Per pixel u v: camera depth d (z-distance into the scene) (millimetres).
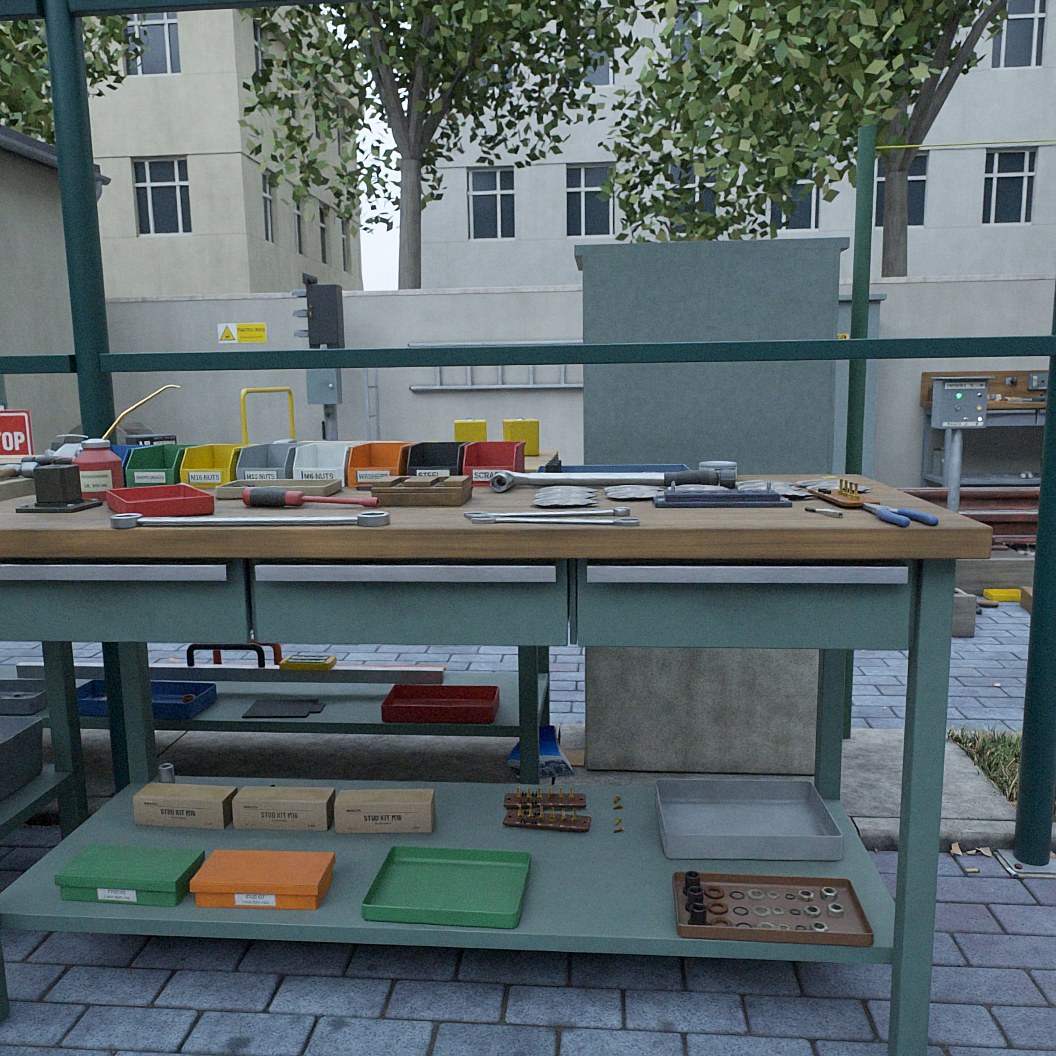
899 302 8028
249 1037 1530
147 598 1410
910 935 1385
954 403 4135
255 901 1574
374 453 1966
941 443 8185
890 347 1862
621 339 2259
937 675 1319
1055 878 1977
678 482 1706
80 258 1983
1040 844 1999
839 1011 1570
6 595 1430
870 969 1680
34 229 7939
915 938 1385
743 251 2201
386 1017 1581
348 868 1703
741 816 1870
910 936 1385
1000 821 2141
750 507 1455
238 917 1553
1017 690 3129
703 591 1332
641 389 2274
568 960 1724
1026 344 1839
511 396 8456
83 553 1362
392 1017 1579
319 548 1329
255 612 1417
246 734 2743
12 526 1382
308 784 2060
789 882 1609
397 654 3652
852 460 2510
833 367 2225
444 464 1964
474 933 1503
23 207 7790
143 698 2058
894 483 8276
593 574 1316
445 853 1712
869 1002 1592
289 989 1651
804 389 2239
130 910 1578
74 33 1926
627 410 2285
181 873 1599
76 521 1422
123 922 1558
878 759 2492
